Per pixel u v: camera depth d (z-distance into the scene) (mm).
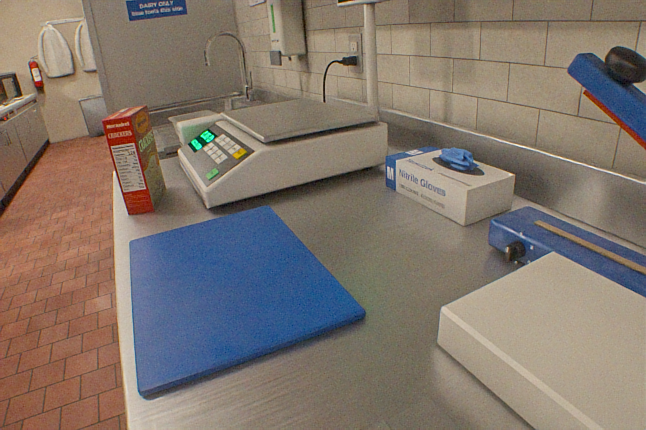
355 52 1149
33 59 5578
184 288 521
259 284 519
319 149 817
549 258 449
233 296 499
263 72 1913
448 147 871
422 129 934
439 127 879
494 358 335
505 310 376
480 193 633
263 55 1852
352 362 403
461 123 864
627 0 492
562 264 435
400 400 354
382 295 500
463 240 604
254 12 1809
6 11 5176
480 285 499
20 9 5251
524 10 642
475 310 381
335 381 382
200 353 410
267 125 846
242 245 617
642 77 354
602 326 339
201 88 2138
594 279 403
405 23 928
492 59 737
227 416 351
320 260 586
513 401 324
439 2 811
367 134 857
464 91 828
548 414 290
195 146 974
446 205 669
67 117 6126
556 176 645
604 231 590
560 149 661
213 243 630
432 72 898
